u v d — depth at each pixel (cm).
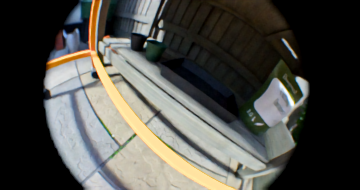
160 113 48.3
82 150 16.3
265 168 18.1
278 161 14.1
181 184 23.8
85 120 24.8
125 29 94.9
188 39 65.3
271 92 23.4
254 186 22.2
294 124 35.4
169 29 67.9
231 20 43.3
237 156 23.9
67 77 29.1
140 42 36.9
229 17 43.0
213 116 27.8
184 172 14.7
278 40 25.8
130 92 49.2
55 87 20.2
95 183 10.8
